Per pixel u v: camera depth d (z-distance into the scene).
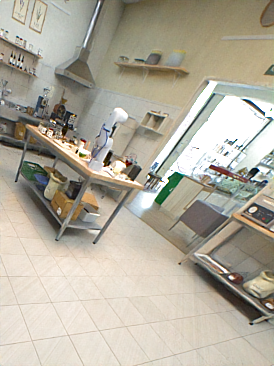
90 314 1.831
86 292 2.039
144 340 1.798
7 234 2.375
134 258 2.925
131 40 4.467
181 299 2.494
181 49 3.615
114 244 3.068
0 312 1.554
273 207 2.378
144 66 4.032
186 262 3.406
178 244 3.949
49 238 2.604
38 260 2.188
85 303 1.917
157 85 3.995
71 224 2.552
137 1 4.322
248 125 14.172
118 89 4.787
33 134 3.086
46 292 1.869
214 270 2.870
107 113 5.086
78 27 4.619
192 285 2.857
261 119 8.586
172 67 3.562
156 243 3.629
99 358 1.522
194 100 3.522
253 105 7.262
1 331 1.440
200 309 2.458
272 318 2.688
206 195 4.846
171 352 1.791
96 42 4.888
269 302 2.470
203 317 2.351
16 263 2.039
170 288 2.609
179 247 3.841
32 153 5.894
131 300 2.170
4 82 4.731
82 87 5.471
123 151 4.624
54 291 1.908
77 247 2.654
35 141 5.722
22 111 5.369
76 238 2.833
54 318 1.671
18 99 5.281
